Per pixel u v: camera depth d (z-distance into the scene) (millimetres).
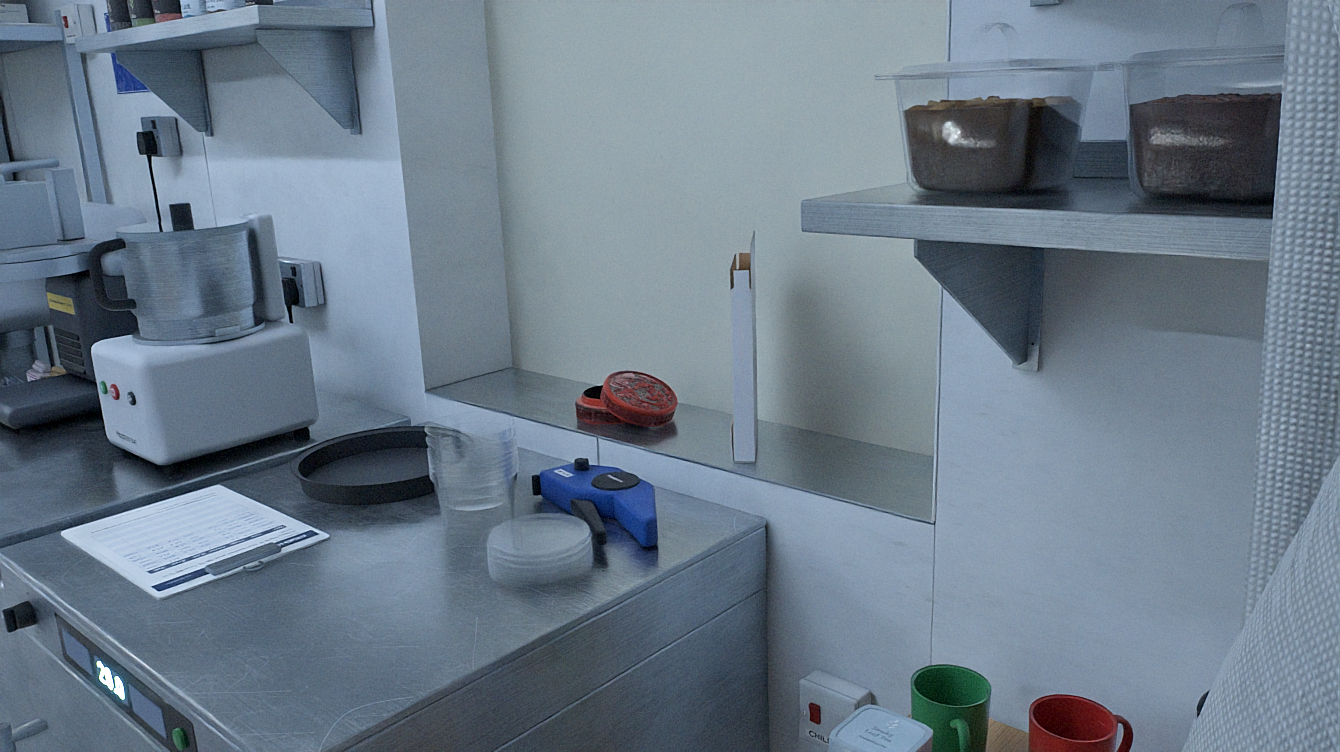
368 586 1221
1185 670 1049
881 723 998
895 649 1286
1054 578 1123
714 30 1540
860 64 1392
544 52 1788
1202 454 992
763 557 1383
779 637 1412
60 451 1738
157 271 1583
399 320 1863
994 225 783
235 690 1011
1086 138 999
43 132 2824
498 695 1059
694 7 1555
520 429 1696
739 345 1384
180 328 1614
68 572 1292
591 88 1733
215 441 1642
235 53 2043
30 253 1797
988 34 1040
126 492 1534
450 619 1134
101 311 1902
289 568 1278
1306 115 238
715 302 1655
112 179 2581
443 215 1830
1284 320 249
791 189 1511
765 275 1576
